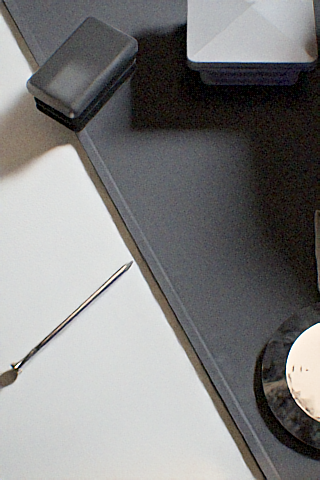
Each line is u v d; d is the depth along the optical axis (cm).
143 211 37.6
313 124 39.3
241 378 34.4
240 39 37.9
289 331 34.6
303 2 38.9
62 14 42.4
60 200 38.3
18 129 39.9
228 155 38.7
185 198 37.8
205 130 39.3
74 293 36.4
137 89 40.3
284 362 33.9
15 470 33.3
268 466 32.8
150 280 36.5
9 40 42.2
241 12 38.4
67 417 34.1
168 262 36.6
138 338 35.5
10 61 41.6
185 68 40.8
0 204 38.3
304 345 34.2
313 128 39.2
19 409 34.3
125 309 36.0
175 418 34.0
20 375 34.9
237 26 38.1
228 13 38.4
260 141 39.0
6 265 37.0
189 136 39.2
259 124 39.3
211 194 37.9
